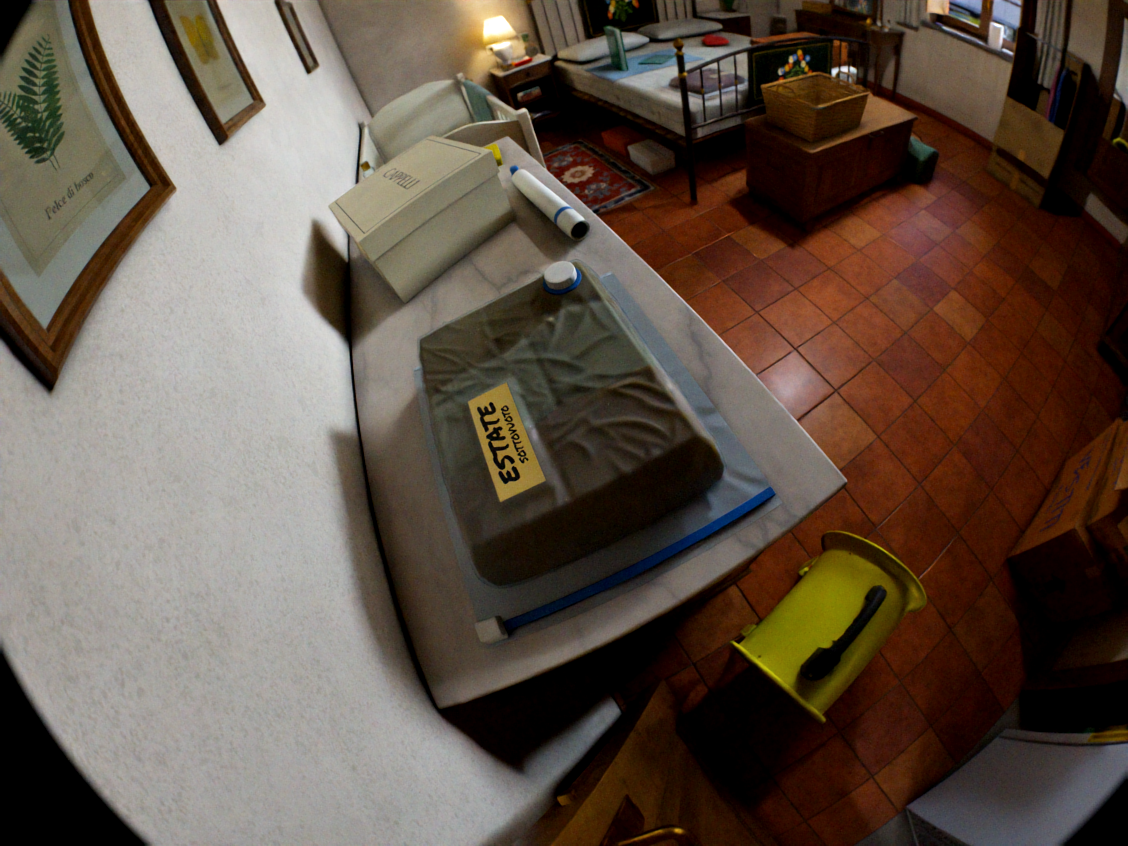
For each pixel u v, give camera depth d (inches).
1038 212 71.82
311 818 3.94
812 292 70.59
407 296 29.84
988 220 73.29
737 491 17.55
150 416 7.87
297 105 35.70
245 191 19.55
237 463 11.67
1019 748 13.64
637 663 42.14
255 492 11.96
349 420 23.40
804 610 31.56
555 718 22.87
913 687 30.81
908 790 20.90
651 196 96.79
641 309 25.00
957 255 68.92
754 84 75.32
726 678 38.88
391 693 11.92
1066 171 65.92
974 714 24.20
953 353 56.80
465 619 16.03
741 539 16.27
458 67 110.23
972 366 54.40
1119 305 39.36
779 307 70.01
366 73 96.54
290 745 5.80
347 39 85.56
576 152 118.31
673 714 31.13
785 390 60.56
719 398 20.54
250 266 18.15
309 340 22.64
